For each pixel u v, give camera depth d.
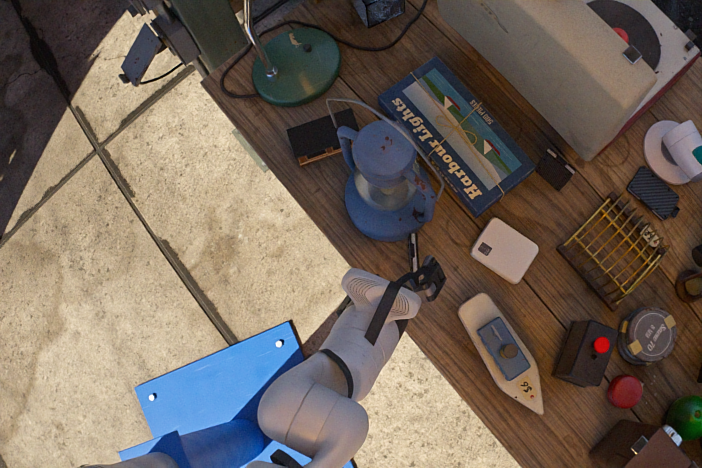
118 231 1.781
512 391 0.846
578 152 0.853
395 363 1.649
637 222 0.911
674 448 0.693
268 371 1.652
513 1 0.630
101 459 1.635
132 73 1.116
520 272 0.905
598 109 0.660
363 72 1.008
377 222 0.901
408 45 1.014
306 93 0.984
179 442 1.027
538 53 0.692
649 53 0.870
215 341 1.692
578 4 0.609
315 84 0.985
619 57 0.595
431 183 0.960
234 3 1.651
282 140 0.991
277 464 0.547
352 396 0.609
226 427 1.409
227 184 1.788
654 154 0.936
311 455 0.530
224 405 1.639
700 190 0.929
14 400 1.688
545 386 0.883
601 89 0.608
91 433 1.654
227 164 1.801
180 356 1.689
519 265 0.907
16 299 1.759
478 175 0.914
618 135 0.880
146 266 1.752
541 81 0.762
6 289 1.769
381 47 1.010
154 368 1.686
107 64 1.915
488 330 0.846
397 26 1.024
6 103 1.923
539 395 0.842
